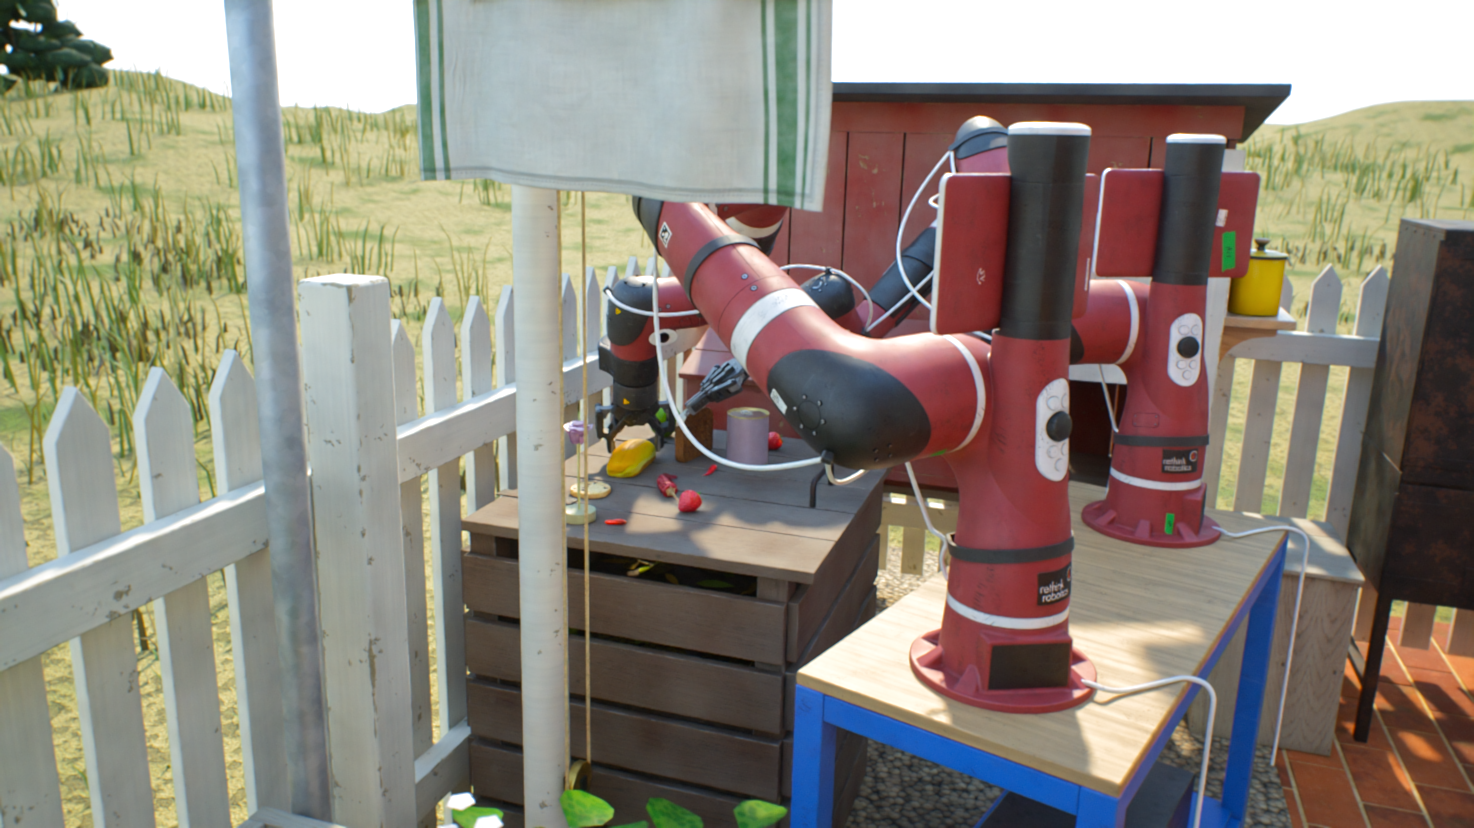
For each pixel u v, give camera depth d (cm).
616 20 91.4
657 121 90.7
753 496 173.2
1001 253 112.0
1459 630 265.1
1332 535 245.3
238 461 129.4
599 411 182.7
